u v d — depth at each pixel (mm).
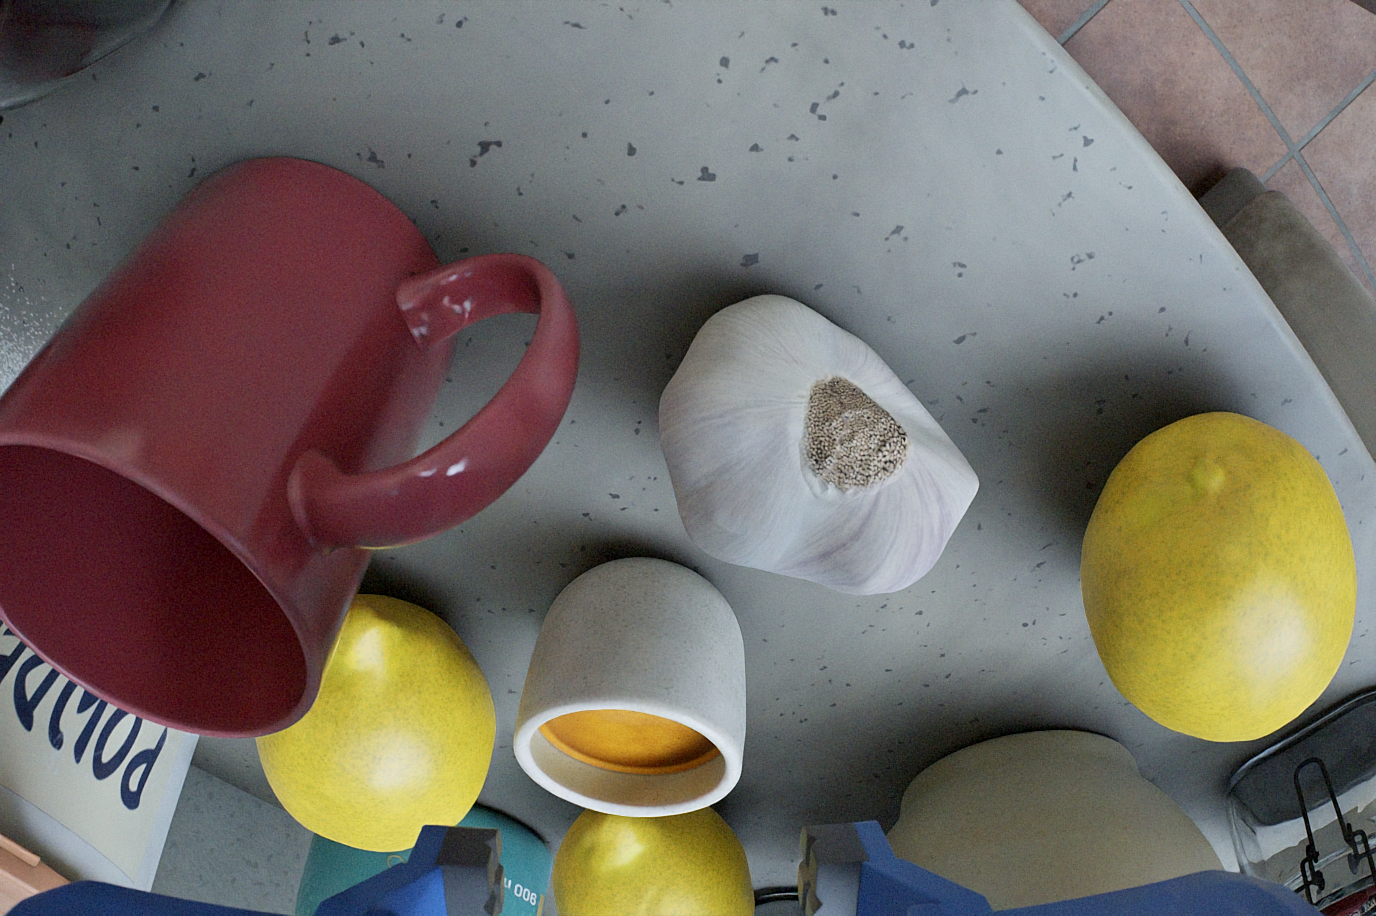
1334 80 811
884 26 166
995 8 161
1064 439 227
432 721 247
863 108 178
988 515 246
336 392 161
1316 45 789
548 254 206
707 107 180
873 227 195
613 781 258
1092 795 268
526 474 250
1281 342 201
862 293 206
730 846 322
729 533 182
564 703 219
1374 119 827
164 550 197
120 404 128
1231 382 211
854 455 180
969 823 274
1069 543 251
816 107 178
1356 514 235
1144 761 326
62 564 173
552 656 234
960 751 317
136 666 176
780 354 185
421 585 284
